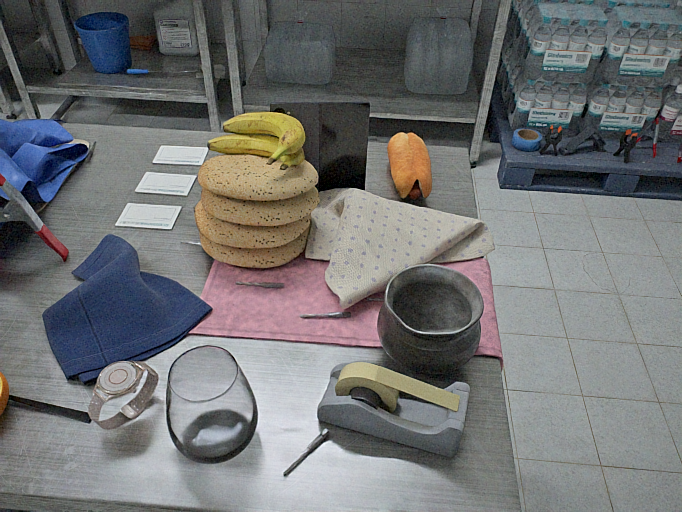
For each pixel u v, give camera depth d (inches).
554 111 90.18
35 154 35.60
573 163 87.70
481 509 21.92
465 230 31.88
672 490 55.45
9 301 29.30
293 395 25.50
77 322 27.12
